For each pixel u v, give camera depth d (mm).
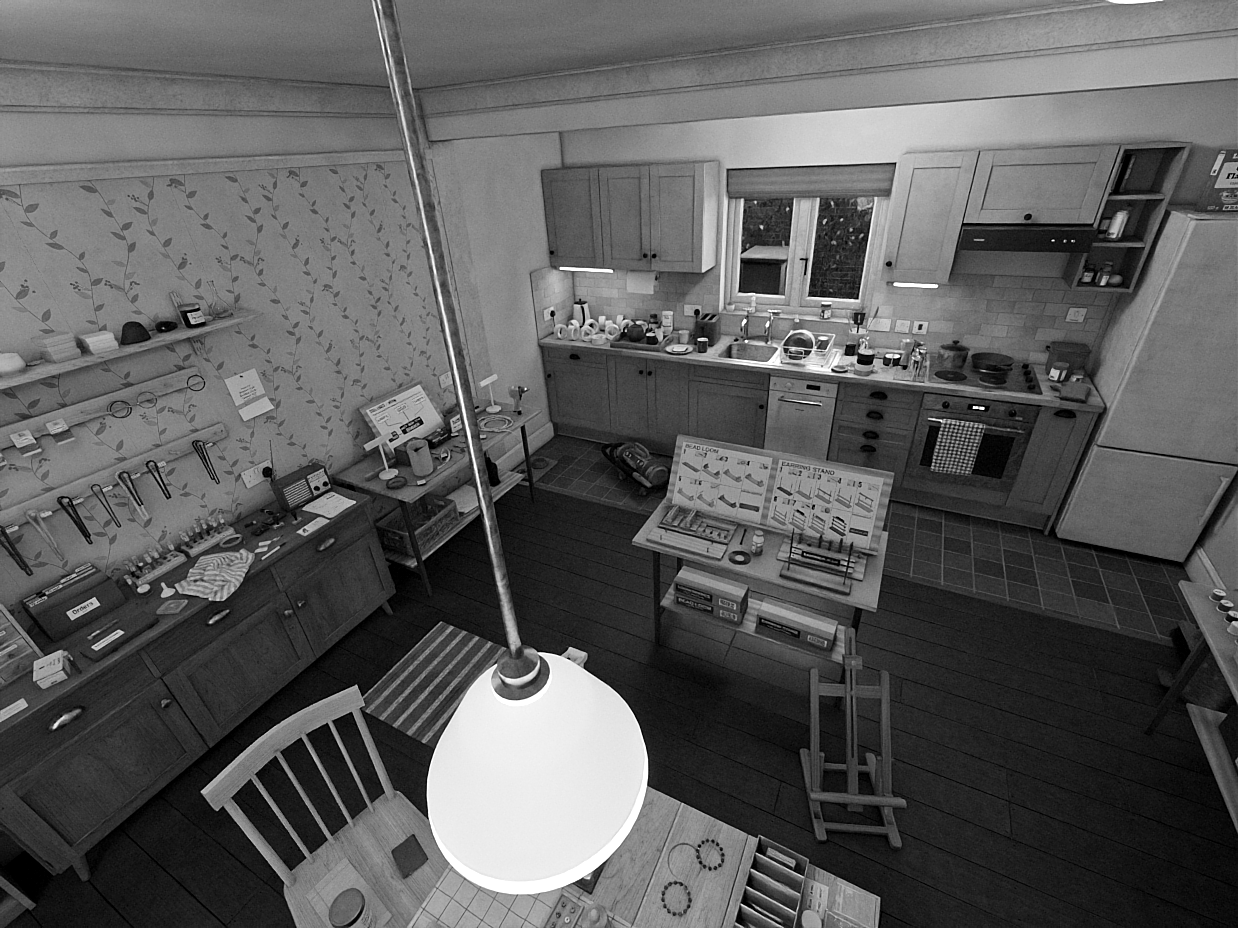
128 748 2061
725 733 2446
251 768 1506
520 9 1455
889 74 2156
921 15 1843
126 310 2148
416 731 2529
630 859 1363
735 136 3780
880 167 3519
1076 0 1755
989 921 1821
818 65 2228
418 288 3387
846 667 2111
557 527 3848
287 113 2523
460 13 1459
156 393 2272
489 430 3481
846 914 1245
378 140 2961
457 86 2884
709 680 2692
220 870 2074
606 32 1812
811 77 2266
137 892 2025
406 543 3270
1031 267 3373
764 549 2347
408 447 3000
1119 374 2987
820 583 2129
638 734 637
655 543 2421
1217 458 2873
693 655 2827
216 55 1805
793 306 4229
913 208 3250
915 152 3322
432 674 2803
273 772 2399
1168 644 2731
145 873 2079
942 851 2004
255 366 2618
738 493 2506
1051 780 2200
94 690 1942
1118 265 3171
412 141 322
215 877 2054
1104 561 3268
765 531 2454
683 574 2821
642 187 3910
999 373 3469
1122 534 3239
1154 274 2814
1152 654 2688
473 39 1796
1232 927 1776
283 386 2756
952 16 1892
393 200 3113
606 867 1351
